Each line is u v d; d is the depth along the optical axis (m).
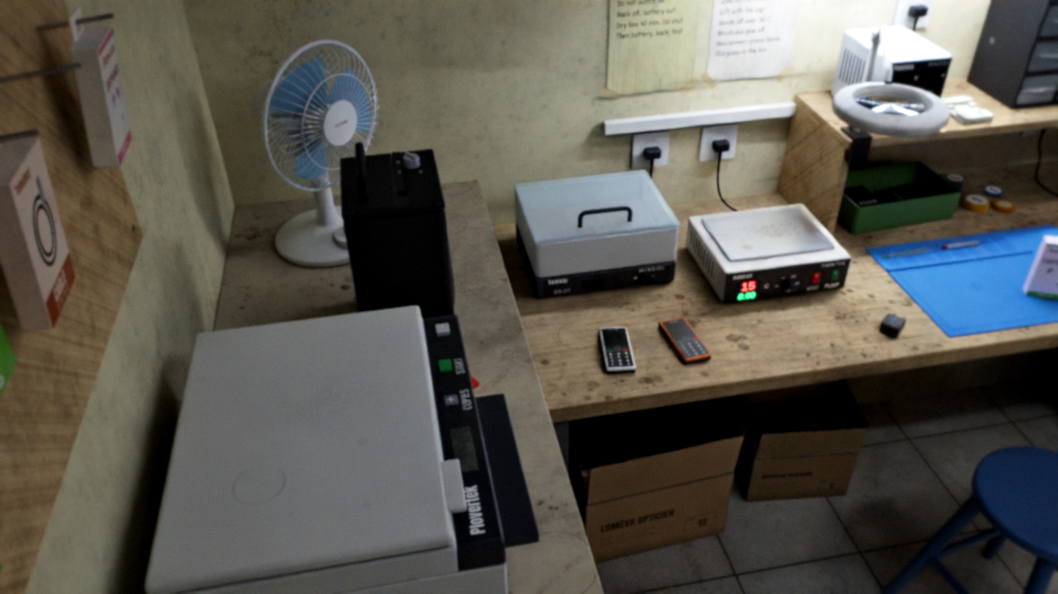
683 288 1.719
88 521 0.824
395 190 1.259
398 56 1.668
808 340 1.578
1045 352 2.575
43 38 0.835
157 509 1.035
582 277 1.675
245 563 0.824
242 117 1.680
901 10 1.809
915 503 2.245
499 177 1.868
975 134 1.737
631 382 1.493
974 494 1.715
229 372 1.054
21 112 0.762
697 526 2.131
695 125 1.861
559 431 1.521
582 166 1.892
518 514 1.014
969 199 1.947
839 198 1.779
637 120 1.830
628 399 1.465
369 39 1.638
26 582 0.661
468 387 1.060
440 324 1.161
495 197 1.895
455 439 0.988
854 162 1.711
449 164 1.826
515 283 1.743
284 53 1.623
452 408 1.030
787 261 1.649
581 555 1.058
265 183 1.770
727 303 1.675
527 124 1.806
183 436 0.965
